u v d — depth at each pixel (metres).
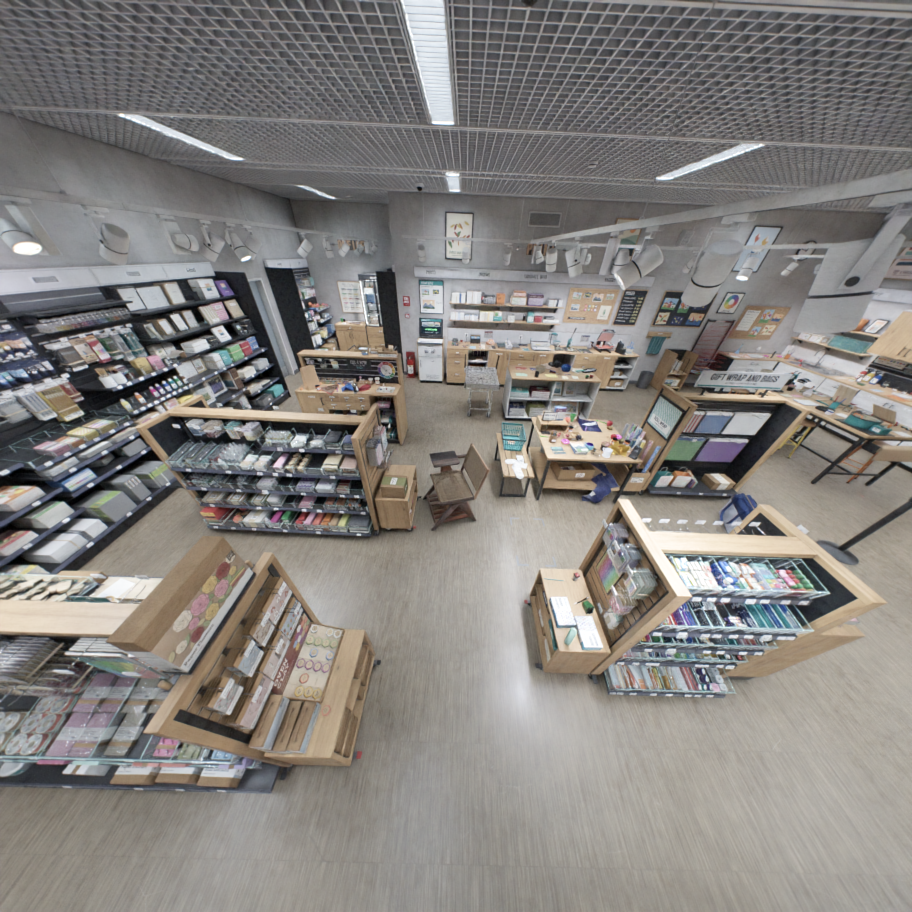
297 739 1.345
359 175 4.079
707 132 2.278
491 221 5.282
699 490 3.677
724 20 1.255
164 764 1.362
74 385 2.928
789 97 1.750
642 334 6.489
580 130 2.340
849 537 3.335
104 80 1.901
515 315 6.283
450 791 1.658
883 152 2.506
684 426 3.107
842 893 1.433
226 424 2.538
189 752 1.278
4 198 1.304
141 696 1.398
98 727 1.324
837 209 4.946
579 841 1.532
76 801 1.582
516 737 1.854
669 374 7.048
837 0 1.093
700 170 3.211
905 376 4.871
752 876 1.463
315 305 7.258
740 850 1.527
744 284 5.844
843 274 0.673
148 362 3.330
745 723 1.950
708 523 3.437
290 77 1.782
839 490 4.036
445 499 3.003
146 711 1.382
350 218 6.641
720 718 1.967
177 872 1.415
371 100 2.045
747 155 2.729
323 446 2.535
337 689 1.592
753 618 1.579
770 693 2.092
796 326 0.777
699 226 5.278
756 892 1.426
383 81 1.786
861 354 5.306
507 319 6.198
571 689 2.070
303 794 1.630
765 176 3.337
